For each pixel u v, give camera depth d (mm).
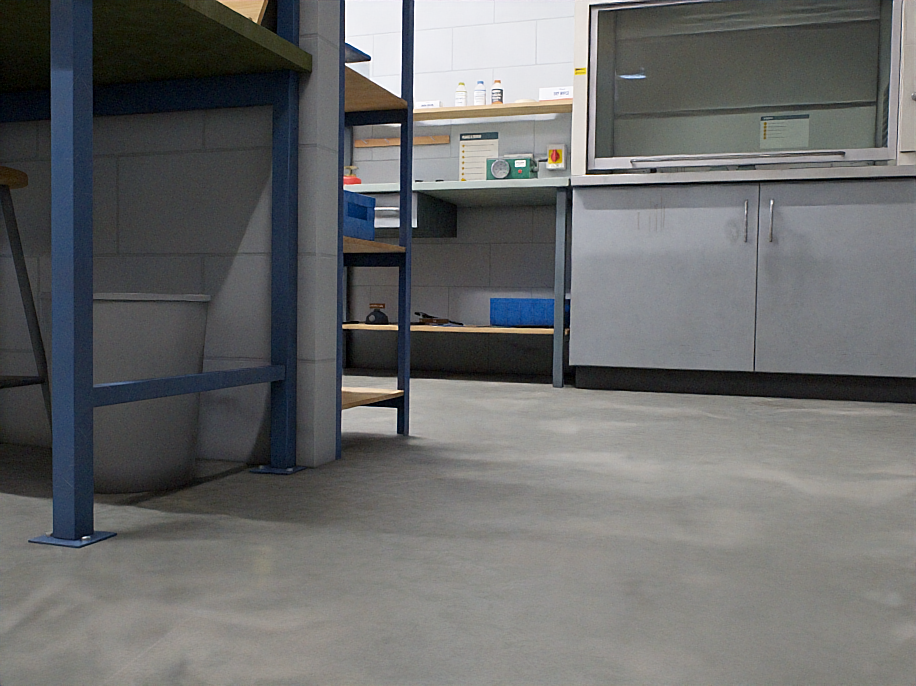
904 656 904
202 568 1167
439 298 4749
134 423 1604
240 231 1919
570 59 4480
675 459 2072
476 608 1029
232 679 824
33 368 2112
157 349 1611
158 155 1979
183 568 1166
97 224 2038
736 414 2987
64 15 1249
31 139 2089
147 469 1626
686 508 1563
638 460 2051
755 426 2685
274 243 1845
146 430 1616
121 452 1603
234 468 1876
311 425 1882
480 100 4484
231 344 1937
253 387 1923
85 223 1280
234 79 1872
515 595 1077
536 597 1071
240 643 912
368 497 1613
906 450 2260
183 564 1184
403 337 2403
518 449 2183
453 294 4723
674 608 1039
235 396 1939
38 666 847
